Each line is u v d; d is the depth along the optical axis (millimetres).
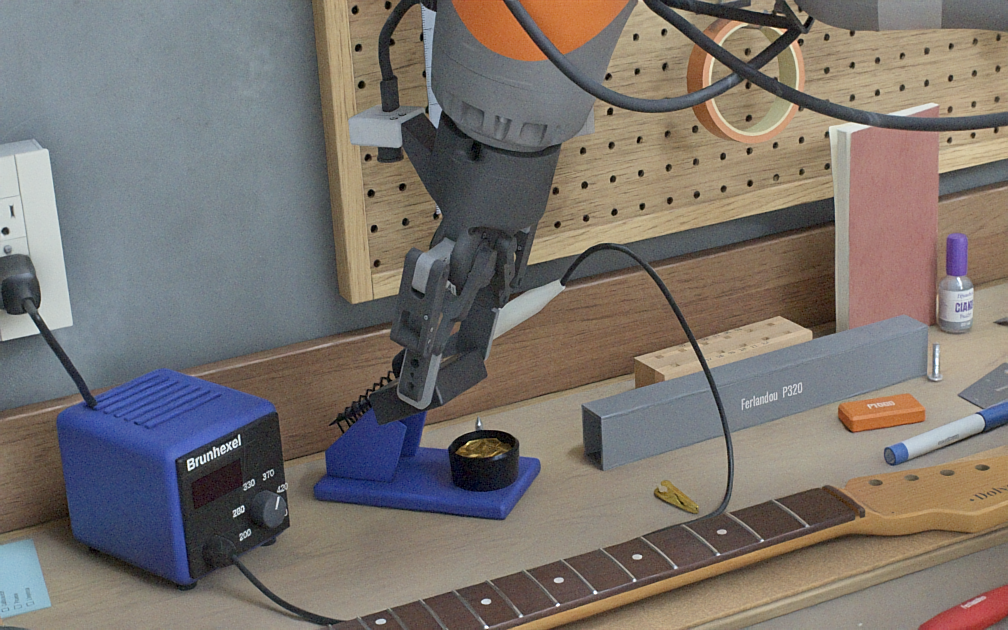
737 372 1362
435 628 1048
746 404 1361
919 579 1140
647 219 1439
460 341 1180
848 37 1482
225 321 1337
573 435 1378
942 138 1551
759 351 1436
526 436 1382
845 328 1476
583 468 1323
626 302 1463
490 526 1247
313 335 1371
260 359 1339
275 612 1156
